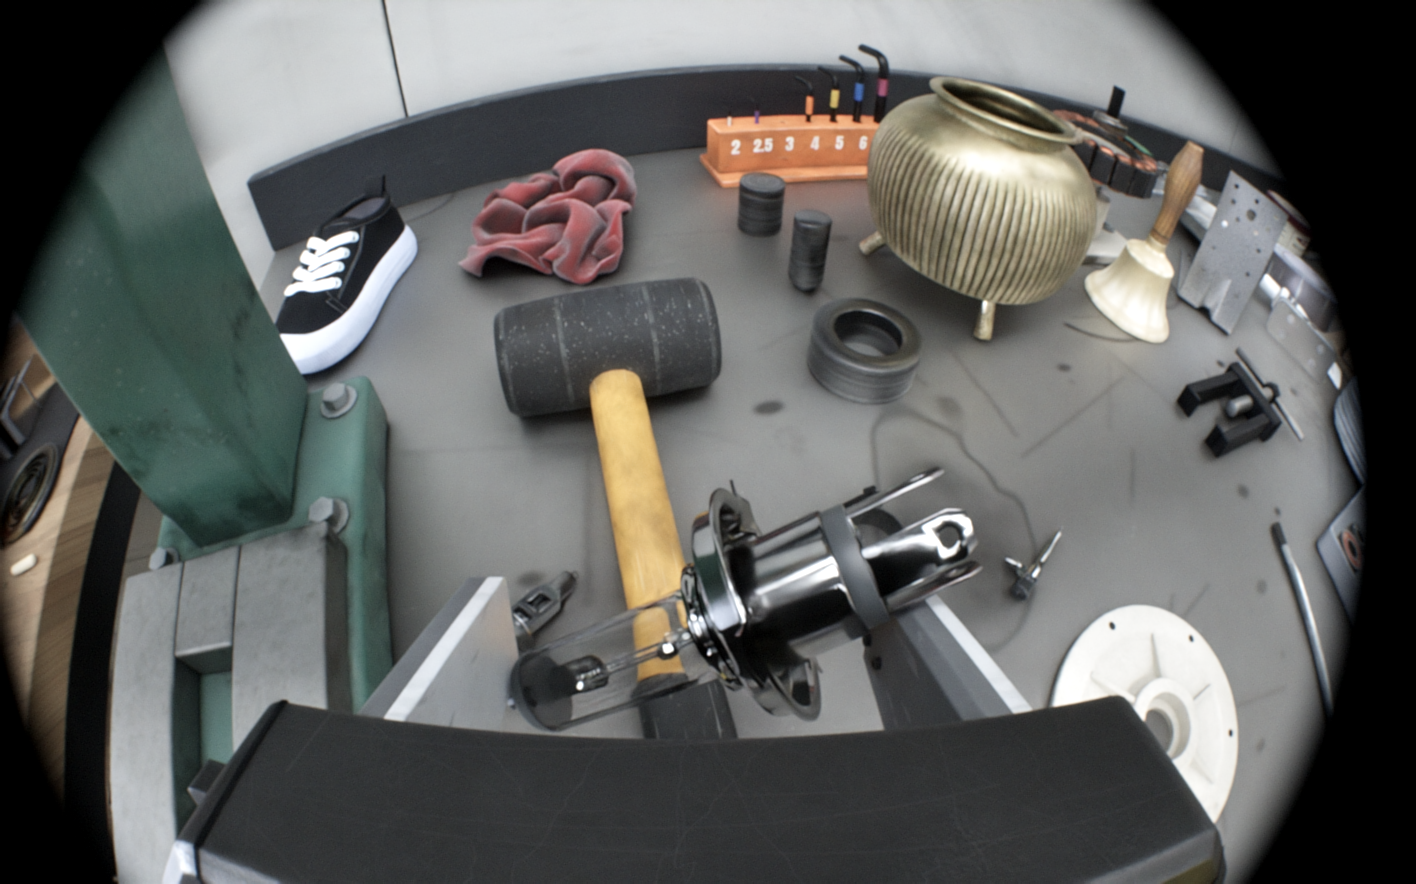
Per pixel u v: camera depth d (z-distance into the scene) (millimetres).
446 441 299
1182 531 259
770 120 433
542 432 300
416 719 72
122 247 114
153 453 174
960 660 81
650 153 487
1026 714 51
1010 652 229
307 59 324
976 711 69
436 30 349
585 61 413
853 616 92
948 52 455
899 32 433
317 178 400
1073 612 238
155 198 128
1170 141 541
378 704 71
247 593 188
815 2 400
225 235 184
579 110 434
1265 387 311
